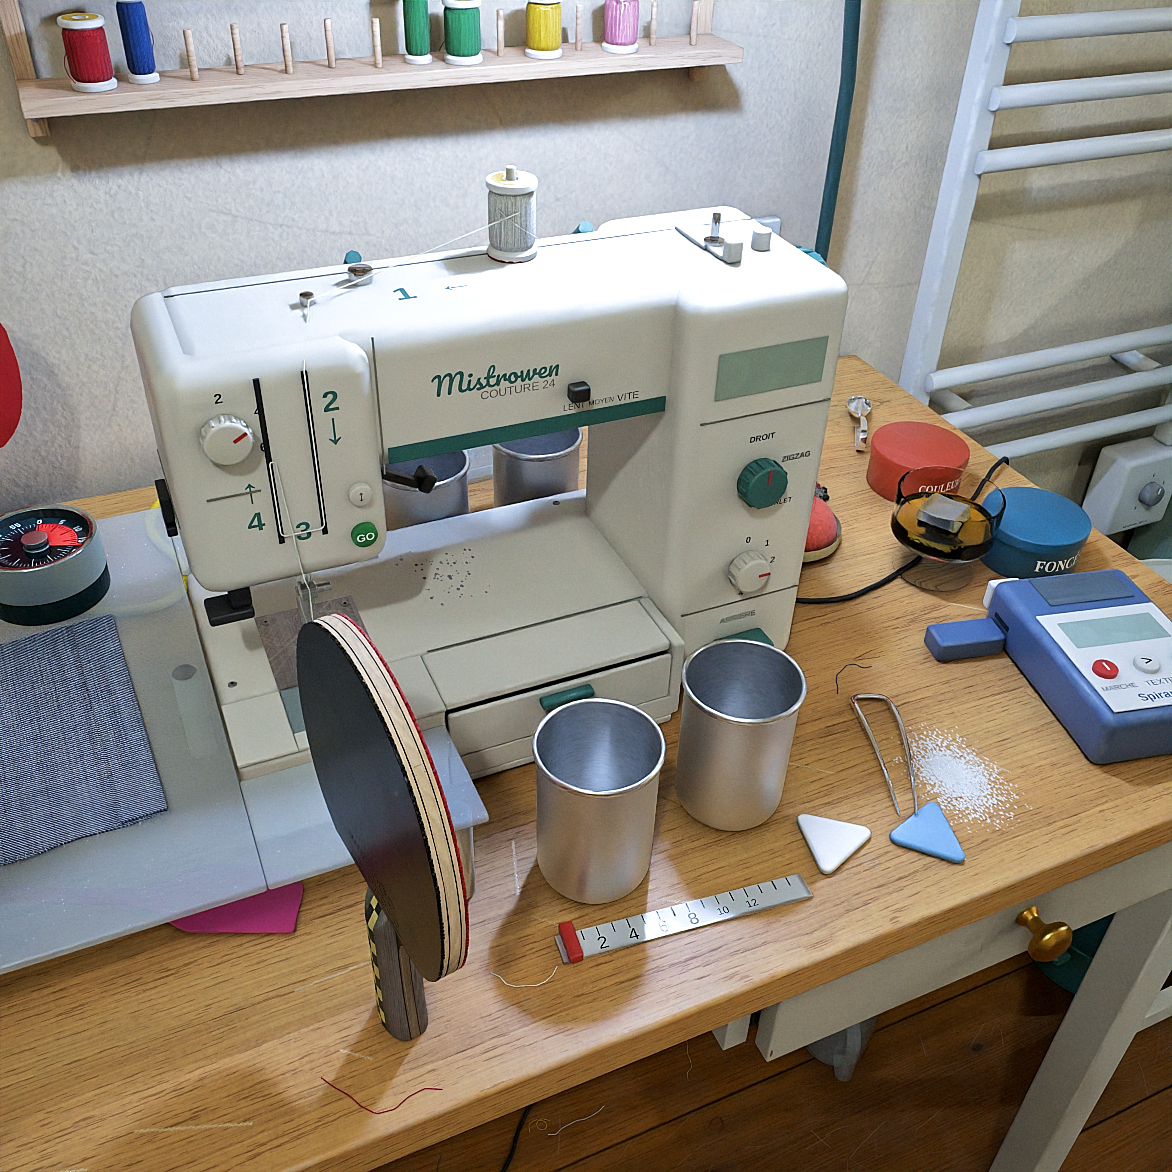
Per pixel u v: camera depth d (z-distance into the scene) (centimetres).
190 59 81.8
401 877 49.1
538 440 95.6
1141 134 119.3
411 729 44.3
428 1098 57.9
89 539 74.8
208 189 92.1
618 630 76.2
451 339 61.6
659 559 76.4
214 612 66.3
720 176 110.8
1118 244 138.8
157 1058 59.1
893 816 73.9
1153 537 168.7
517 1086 59.1
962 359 138.8
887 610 91.1
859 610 91.0
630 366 67.3
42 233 88.9
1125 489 153.0
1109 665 78.8
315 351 58.6
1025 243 132.4
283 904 66.5
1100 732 76.4
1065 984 150.1
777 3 103.2
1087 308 142.9
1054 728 80.9
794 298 66.6
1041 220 131.4
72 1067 58.6
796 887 68.9
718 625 79.7
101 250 91.4
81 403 97.6
